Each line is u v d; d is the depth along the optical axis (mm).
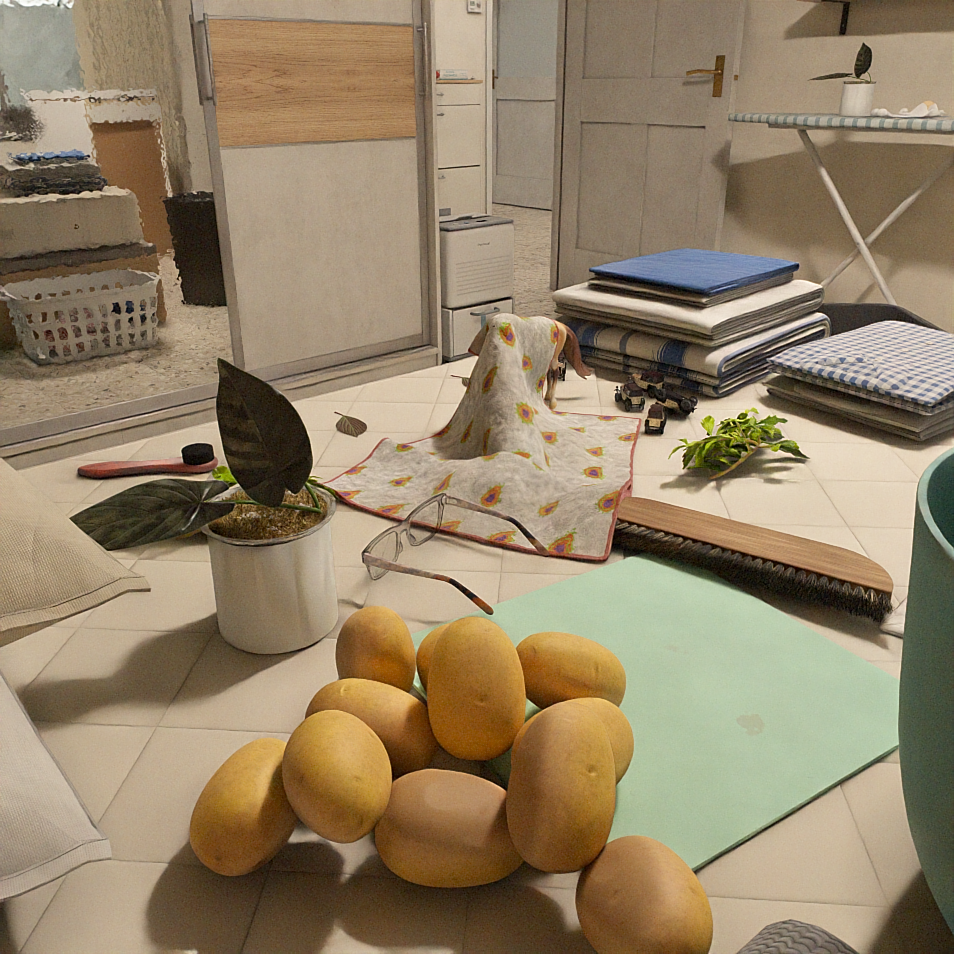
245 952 468
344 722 500
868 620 751
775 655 699
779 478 1018
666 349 1299
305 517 700
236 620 702
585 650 593
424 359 3274
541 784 460
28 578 435
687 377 1295
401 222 3068
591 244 4272
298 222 2814
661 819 545
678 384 1306
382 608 615
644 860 439
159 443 1129
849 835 538
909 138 3156
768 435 1025
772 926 402
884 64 3154
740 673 678
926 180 2886
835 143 3361
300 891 503
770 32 3437
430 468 1010
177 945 472
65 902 497
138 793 573
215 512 671
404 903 495
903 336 1312
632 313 1327
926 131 2767
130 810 560
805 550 802
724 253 1523
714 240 3717
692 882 430
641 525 864
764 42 3466
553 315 4100
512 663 555
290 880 510
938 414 1125
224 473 901
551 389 1229
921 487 425
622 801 559
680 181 3787
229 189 2635
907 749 433
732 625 738
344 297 3011
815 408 1234
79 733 626
